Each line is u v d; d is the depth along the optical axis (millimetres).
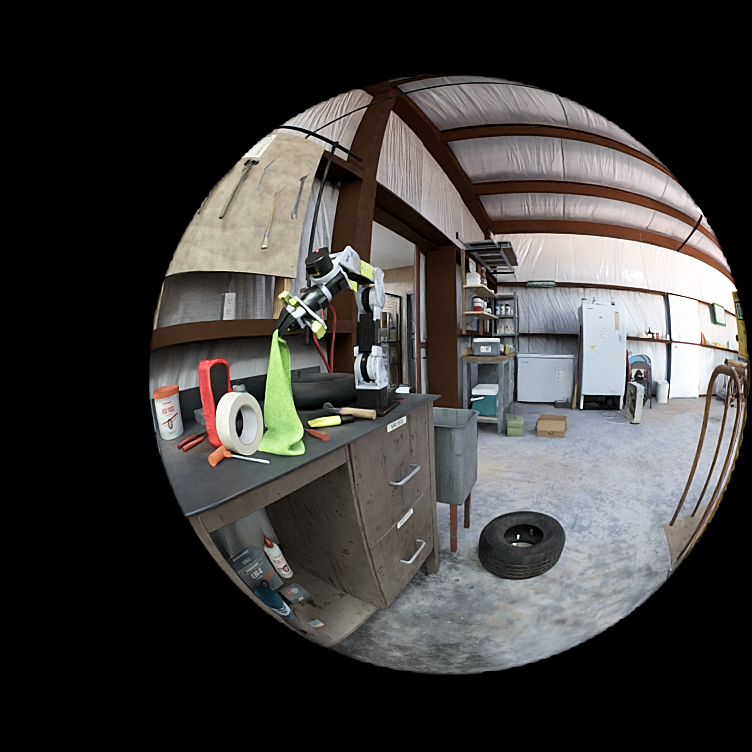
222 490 278
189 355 711
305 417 744
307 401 805
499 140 2612
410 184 2412
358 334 814
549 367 4733
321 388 829
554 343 5512
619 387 3943
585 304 3994
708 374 4149
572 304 5278
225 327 757
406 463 881
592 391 4109
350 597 739
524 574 1015
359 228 1487
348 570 695
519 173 3434
